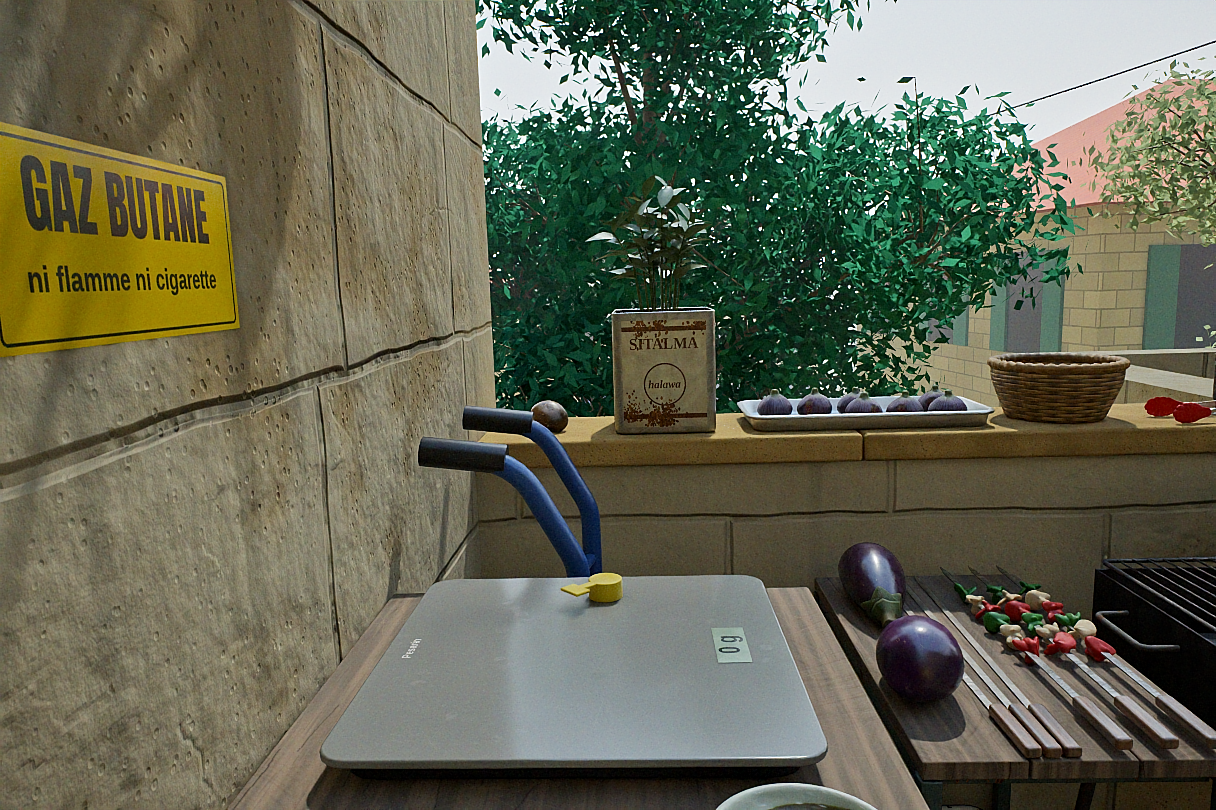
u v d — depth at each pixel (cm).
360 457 73.7
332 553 66.6
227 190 50.9
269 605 55.2
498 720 52.4
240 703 50.9
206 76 48.7
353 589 71.1
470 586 75.9
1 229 32.6
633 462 121.6
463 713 53.4
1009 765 75.6
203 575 47.1
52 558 35.1
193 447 46.4
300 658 59.9
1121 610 105.6
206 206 48.2
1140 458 119.6
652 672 58.2
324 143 67.0
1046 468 120.4
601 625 66.4
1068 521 121.5
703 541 124.1
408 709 54.1
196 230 47.0
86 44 38.1
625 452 121.4
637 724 51.4
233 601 50.4
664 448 121.1
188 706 45.2
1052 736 77.9
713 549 124.2
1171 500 120.4
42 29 35.2
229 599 49.9
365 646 69.6
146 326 42.0
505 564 125.8
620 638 63.9
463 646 63.3
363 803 48.4
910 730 81.2
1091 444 118.6
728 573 124.7
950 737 79.7
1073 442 118.7
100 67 39.0
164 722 42.9
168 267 44.1
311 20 64.9
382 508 79.5
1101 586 110.1
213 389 48.7
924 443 119.5
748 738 49.5
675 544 124.3
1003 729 80.0
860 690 59.6
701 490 122.9
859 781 49.0
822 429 123.4
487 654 61.8
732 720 51.6
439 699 55.3
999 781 78.2
